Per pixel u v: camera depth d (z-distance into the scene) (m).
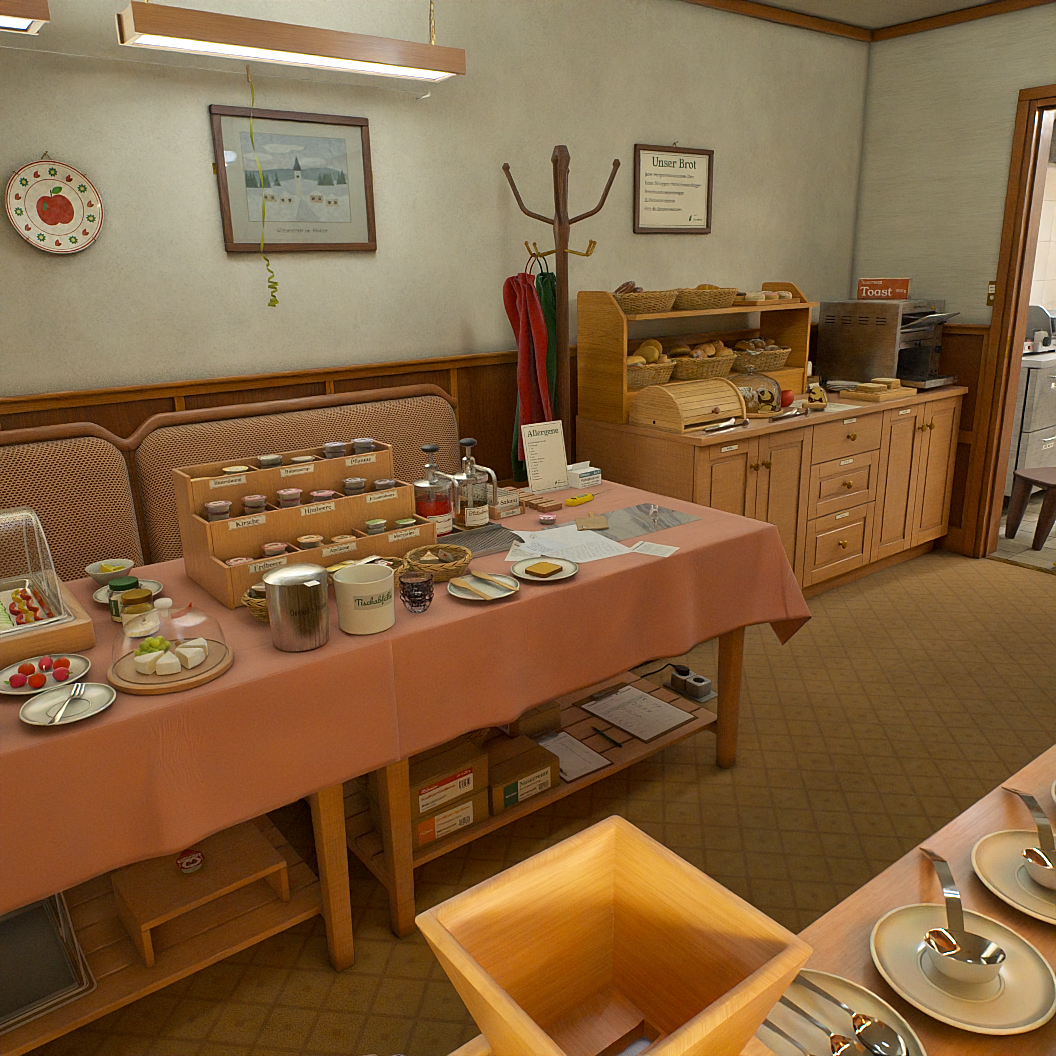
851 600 3.896
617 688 2.830
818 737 2.792
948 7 3.941
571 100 3.369
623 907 0.468
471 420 3.390
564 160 3.012
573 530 2.406
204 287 2.698
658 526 2.429
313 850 2.302
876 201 4.495
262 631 1.786
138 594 1.765
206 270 2.692
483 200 3.227
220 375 2.783
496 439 3.481
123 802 1.482
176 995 1.851
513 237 3.339
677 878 0.444
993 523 4.407
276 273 2.823
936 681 3.142
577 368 3.657
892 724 2.860
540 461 2.799
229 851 1.924
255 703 1.586
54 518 2.405
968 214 4.150
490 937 0.429
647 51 3.541
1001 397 4.180
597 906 0.467
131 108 2.479
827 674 3.211
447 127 3.079
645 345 3.707
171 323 2.662
